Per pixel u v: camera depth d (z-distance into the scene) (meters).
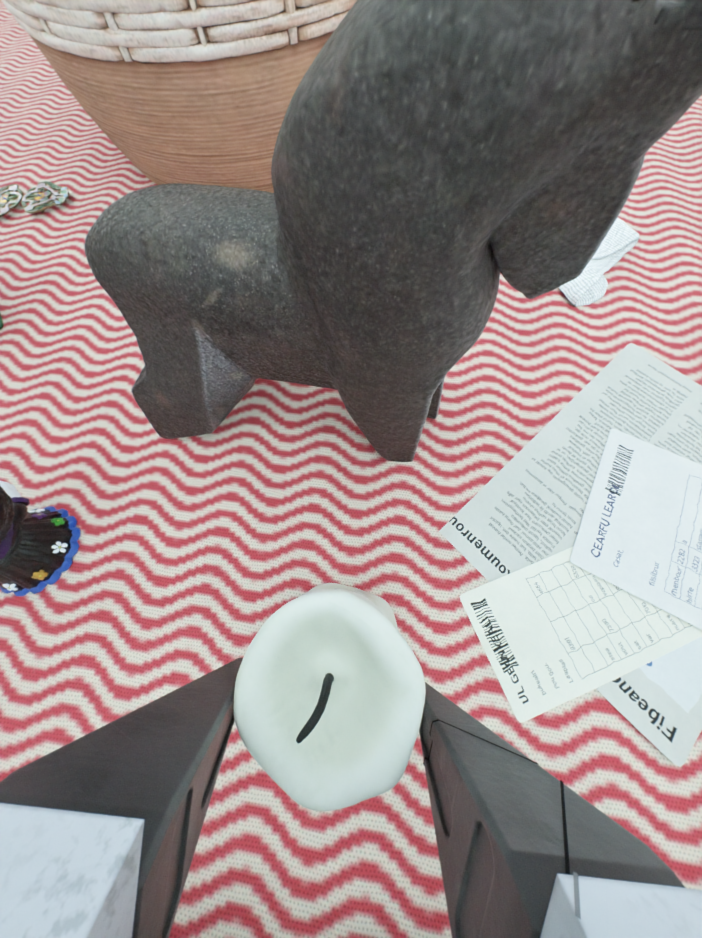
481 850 0.057
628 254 0.285
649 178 0.322
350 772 0.073
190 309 0.141
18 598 0.197
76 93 0.274
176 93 0.240
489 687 0.172
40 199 0.335
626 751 0.161
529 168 0.076
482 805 0.058
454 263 0.096
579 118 0.067
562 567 0.192
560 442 0.221
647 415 0.227
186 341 0.159
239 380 0.182
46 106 0.417
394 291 0.105
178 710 0.071
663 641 0.176
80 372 0.259
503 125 0.070
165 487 0.220
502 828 0.054
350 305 0.114
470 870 0.059
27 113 0.412
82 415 0.244
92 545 0.208
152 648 0.185
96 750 0.057
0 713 0.176
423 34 0.064
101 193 0.345
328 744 0.078
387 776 0.074
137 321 0.162
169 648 0.184
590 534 0.197
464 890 0.060
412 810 0.155
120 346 0.267
